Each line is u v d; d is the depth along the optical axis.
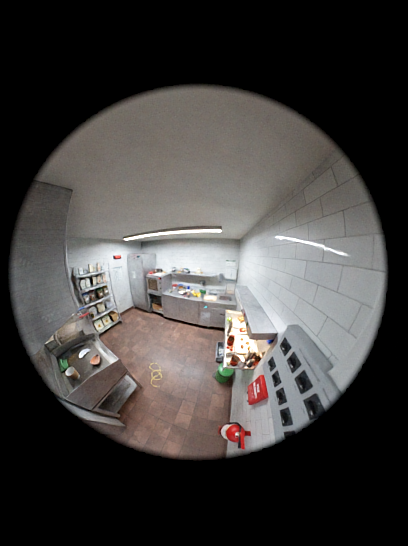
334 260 0.145
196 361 1.367
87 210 0.452
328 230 0.156
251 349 0.604
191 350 1.627
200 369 1.197
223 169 0.315
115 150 0.122
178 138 0.148
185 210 0.870
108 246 1.903
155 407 0.465
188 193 0.566
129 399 0.457
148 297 2.678
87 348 0.497
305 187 0.200
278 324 0.468
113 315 1.846
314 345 0.149
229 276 2.432
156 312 2.903
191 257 2.738
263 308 0.754
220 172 0.340
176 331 2.169
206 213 0.937
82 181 0.173
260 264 0.955
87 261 1.381
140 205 0.668
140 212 0.813
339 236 0.112
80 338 0.525
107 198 0.424
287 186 0.290
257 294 0.962
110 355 0.592
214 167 0.309
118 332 1.708
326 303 0.167
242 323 1.243
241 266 2.016
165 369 1.133
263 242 0.871
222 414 0.421
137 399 0.502
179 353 1.528
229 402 0.572
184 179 0.410
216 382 0.938
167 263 2.977
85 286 1.318
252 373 0.525
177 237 2.579
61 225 0.194
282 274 0.526
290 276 0.435
